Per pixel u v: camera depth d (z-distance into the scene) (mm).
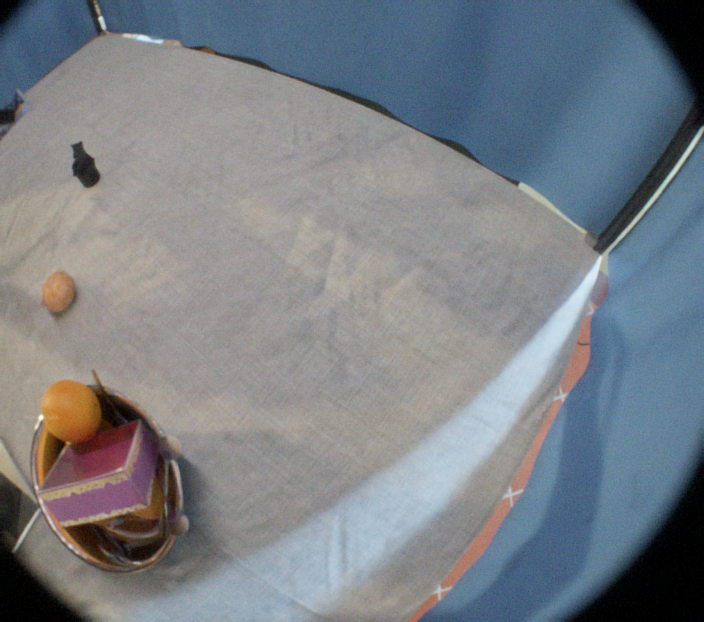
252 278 464
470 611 220
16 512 289
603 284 1283
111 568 240
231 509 341
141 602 271
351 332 431
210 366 414
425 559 310
